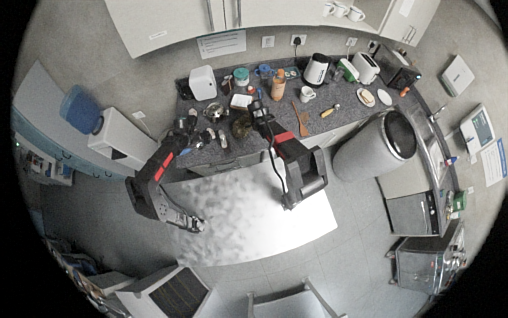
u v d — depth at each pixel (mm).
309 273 898
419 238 592
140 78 761
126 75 682
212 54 845
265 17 454
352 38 996
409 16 476
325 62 838
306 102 933
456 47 381
